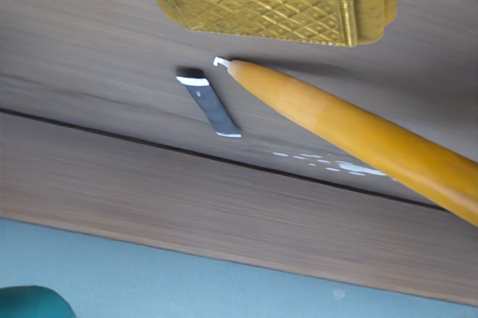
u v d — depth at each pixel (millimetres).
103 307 569
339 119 337
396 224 610
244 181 577
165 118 491
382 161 331
